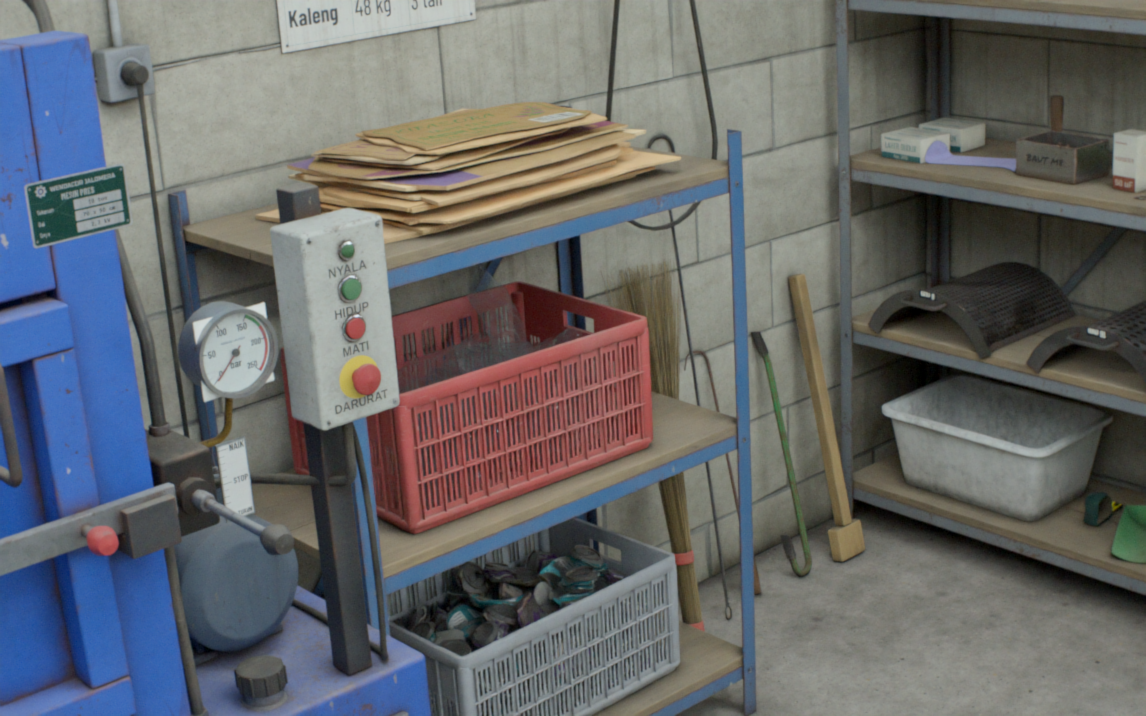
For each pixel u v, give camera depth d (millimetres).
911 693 3479
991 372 3786
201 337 1959
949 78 4125
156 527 1877
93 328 1844
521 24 3313
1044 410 4105
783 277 3995
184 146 2882
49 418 1800
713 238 3807
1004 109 4037
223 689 2276
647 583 3245
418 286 3284
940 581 3953
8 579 1859
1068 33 3844
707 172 3030
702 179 3025
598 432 3201
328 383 2071
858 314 4215
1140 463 4006
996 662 3573
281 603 2348
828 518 4316
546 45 3366
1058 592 3854
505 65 3308
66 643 1925
